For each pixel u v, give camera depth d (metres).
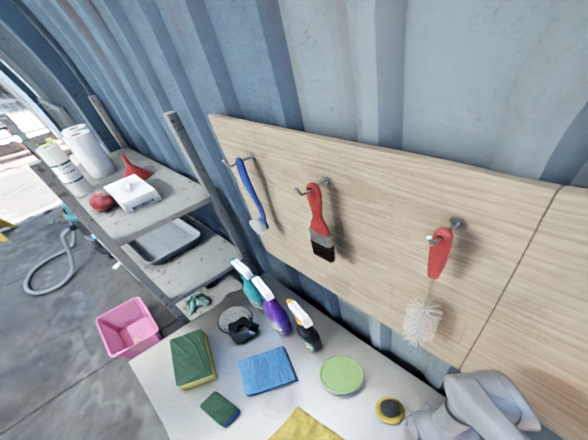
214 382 0.937
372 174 0.449
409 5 0.309
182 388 0.912
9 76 3.353
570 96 0.253
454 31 0.295
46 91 2.853
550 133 0.273
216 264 1.278
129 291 2.486
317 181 0.561
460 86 0.322
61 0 0.978
